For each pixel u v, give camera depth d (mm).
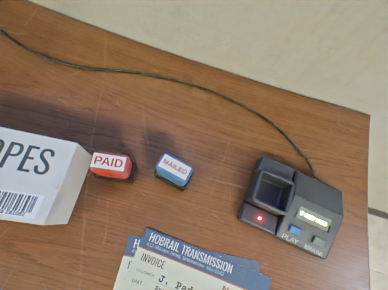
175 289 359
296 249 404
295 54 418
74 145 330
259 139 457
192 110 456
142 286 354
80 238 364
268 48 420
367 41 367
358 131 493
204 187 413
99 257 360
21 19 462
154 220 385
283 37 393
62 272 349
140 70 467
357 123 499
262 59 447
